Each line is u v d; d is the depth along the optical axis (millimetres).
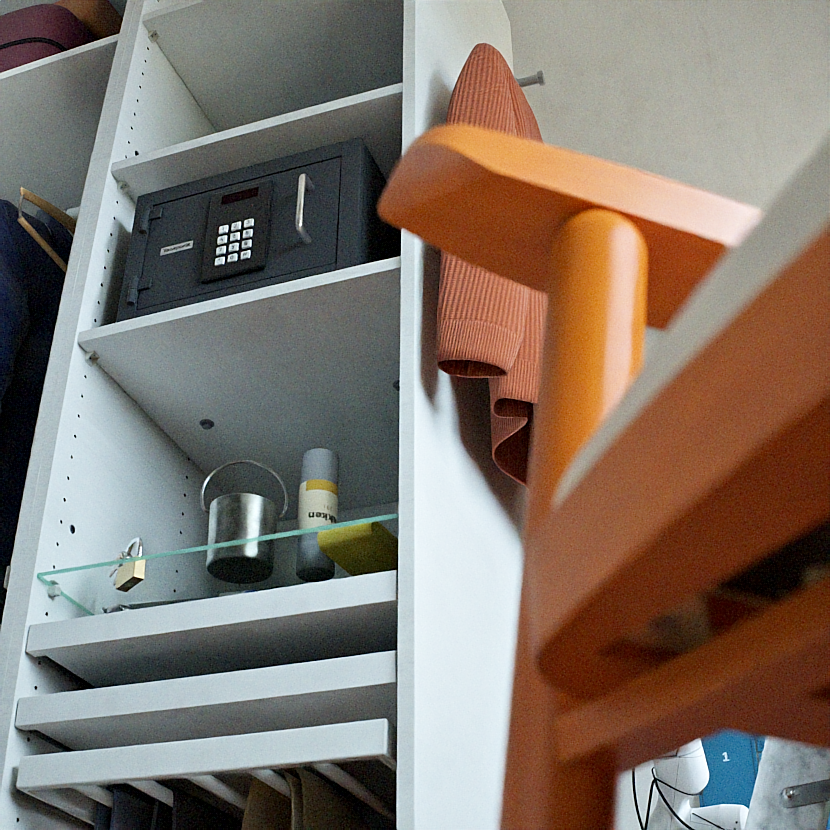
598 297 507
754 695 348
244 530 1492
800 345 259
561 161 553
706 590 396
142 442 1824
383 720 1263
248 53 2133
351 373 1767
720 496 283
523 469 1725
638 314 514
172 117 2120
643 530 304
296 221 1654
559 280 522
